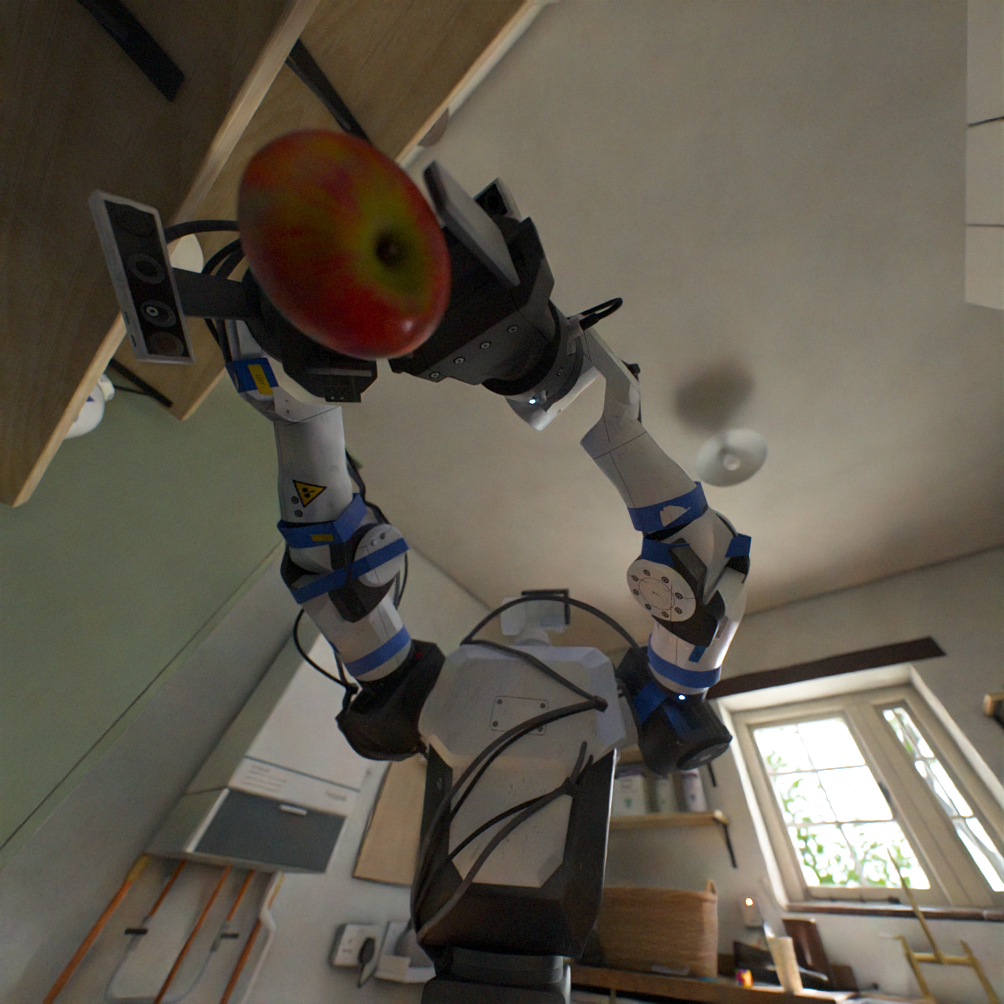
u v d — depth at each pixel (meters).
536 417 0.398
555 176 1.124
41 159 0.304
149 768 1.061
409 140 0.514
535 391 0.298
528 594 0.633
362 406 1.667
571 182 1.130
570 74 0.989
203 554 0.797
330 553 0.402
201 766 1.148
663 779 2.024
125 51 0.260
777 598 2.395
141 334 0.221
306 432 0.369
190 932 1.004
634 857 1.994
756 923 1.583
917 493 1.801
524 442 1.741
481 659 0.500
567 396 0.384
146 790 1.040
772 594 2.371
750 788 2.039
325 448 0.383
